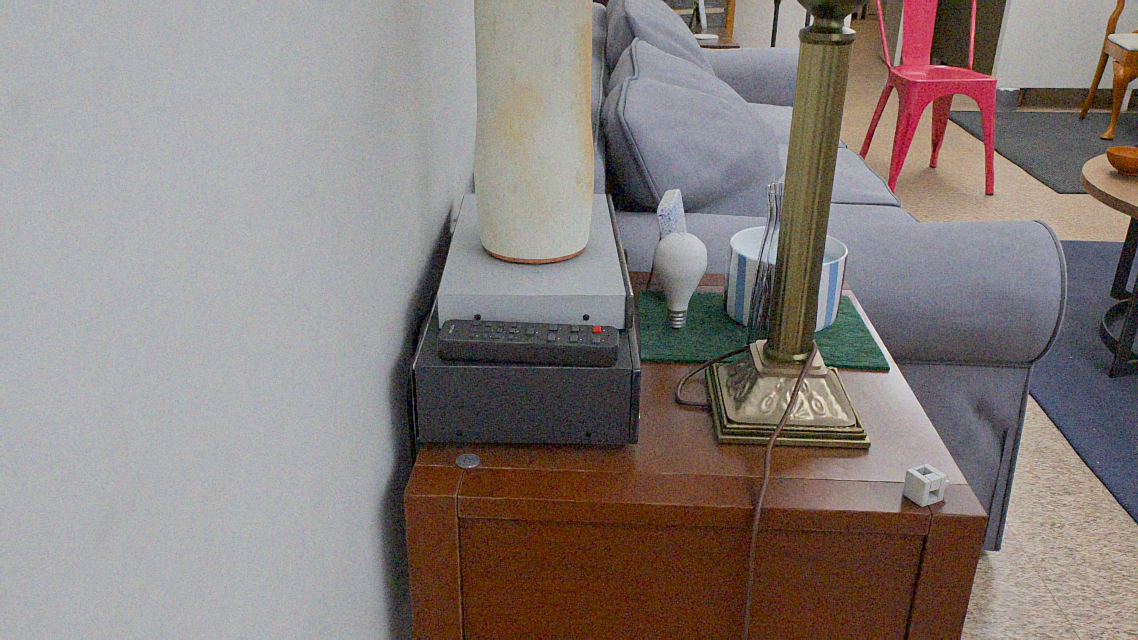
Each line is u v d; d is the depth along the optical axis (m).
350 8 0.760
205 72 0.493
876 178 2.381
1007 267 1.442
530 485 0.885
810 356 0.969
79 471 0.386
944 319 1.454
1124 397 2.249
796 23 5.183
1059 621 1.558
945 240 1.480
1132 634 1.535
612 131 1.476
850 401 1.002
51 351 0.364
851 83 6.069
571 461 0.924
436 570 0.904
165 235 0.453
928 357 1.533
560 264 1.033
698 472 0.909
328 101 0.707
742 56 3.237
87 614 0.396
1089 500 1.872
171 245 0.460
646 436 0.969
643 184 1.494
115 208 0.407
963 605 0.893
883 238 1.485
